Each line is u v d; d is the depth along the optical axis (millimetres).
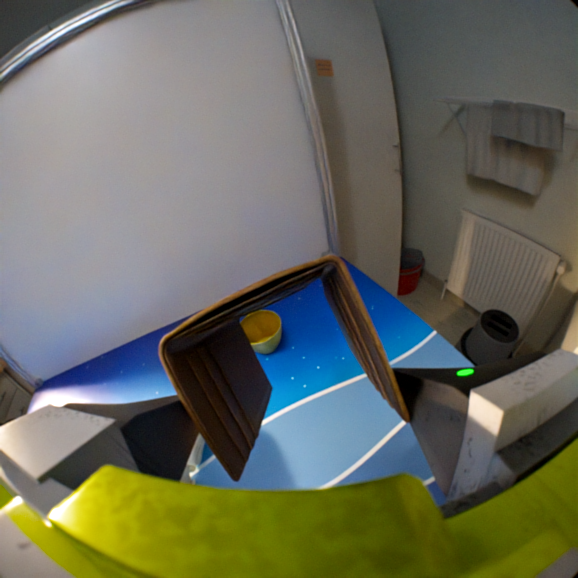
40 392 539
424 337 459
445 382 50
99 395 508
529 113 381
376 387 96
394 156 976
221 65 387
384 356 70
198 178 525
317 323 573
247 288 75
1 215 313
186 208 552
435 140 1084
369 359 85
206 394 91
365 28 574
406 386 75
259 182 589
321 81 688
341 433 352
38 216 379
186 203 546
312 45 589
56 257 452
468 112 690
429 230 1500
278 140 544
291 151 571
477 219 998
